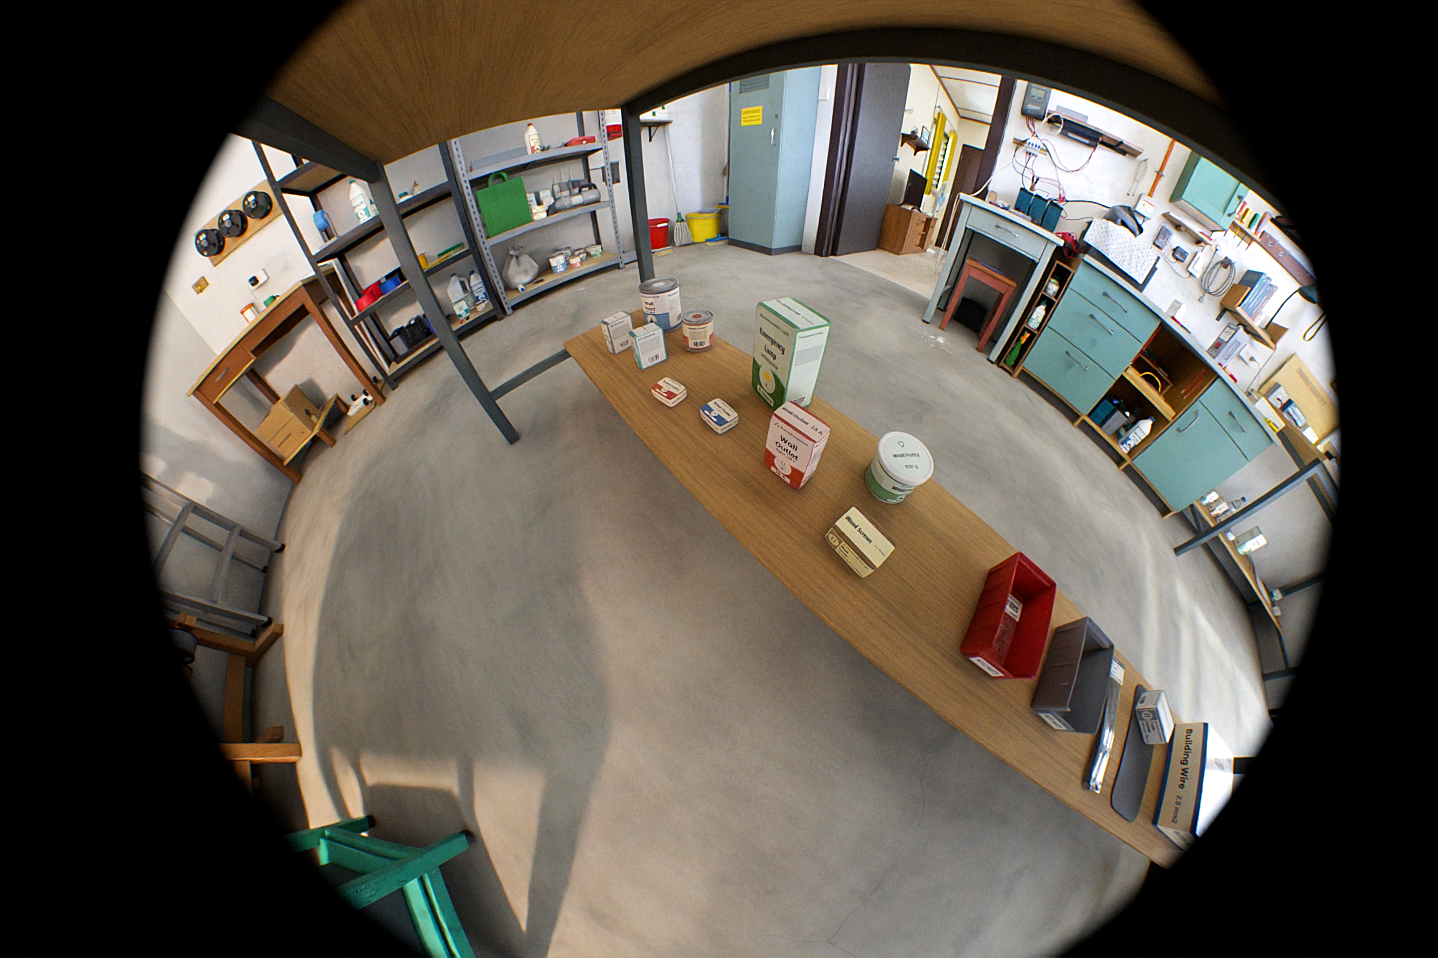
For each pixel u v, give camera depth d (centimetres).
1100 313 57.3
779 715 37.8
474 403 86.5
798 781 29.1
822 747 33.3
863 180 163.0
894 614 32.3
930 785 24.5
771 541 39.6
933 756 28.5
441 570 47.3
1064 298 68.9
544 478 67.4
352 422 77.9
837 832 21.2
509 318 135.1
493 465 69.0
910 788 25.0
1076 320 68.6
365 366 91.8
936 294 120.8
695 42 15.2
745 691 40.8
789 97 99.8
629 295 140.5
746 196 171.4
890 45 9.9
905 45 9.1
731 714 38.0
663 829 22.0
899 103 117.7
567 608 48.1
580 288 154.6
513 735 28.8
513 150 75.5
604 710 36.3
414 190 61.3
